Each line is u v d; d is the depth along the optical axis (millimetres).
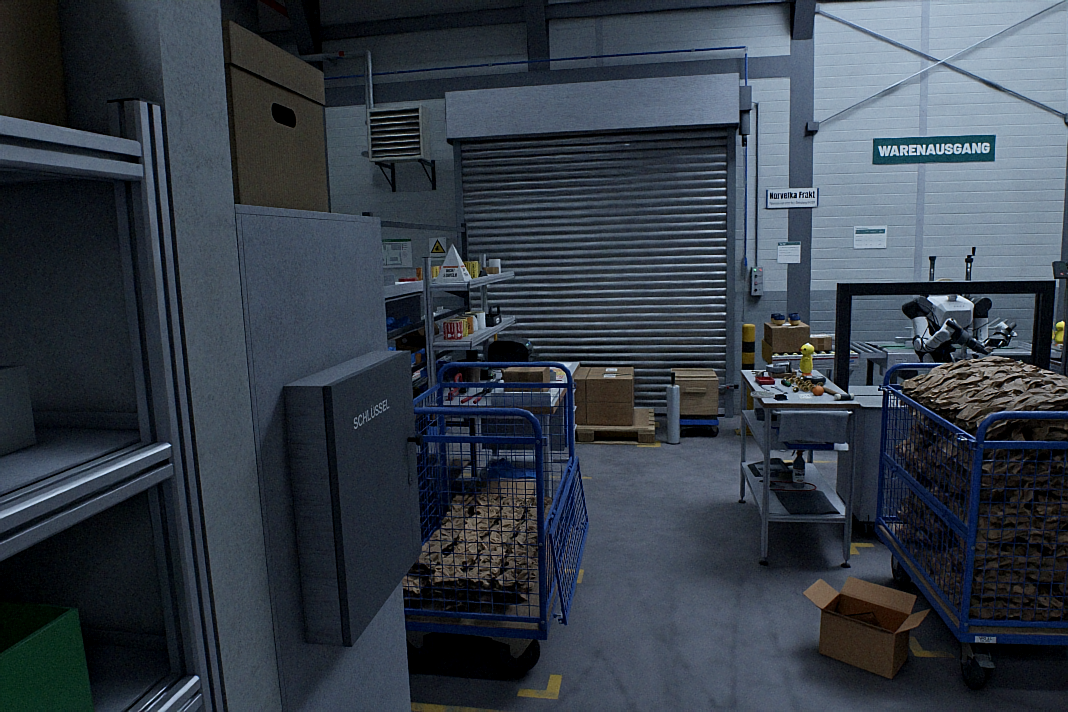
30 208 800
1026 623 2528
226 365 868
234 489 882
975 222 6480
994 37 6214
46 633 663
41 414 825
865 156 6564
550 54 6922
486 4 6955
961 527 2600
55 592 878
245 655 900
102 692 763
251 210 923
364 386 1106
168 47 755
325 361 1137
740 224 6855
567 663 2956
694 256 6882
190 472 796
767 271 6877
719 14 6598
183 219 785
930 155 6458
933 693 2640
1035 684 2650
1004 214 6425
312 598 1048
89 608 872
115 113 715
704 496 4876
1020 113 6273
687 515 4545
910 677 2749
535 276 7182
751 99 6387
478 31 7007
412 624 2810
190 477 796
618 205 6933
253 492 925
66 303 811
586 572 3793
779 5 6494
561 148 6944
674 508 4674
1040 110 6238
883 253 6666
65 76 768
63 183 788
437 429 3927
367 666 1293
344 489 1030
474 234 7224
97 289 800
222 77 855
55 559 870
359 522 1083
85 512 642
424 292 3820
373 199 7455
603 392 6265
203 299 822
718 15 6601
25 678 637
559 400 3661
